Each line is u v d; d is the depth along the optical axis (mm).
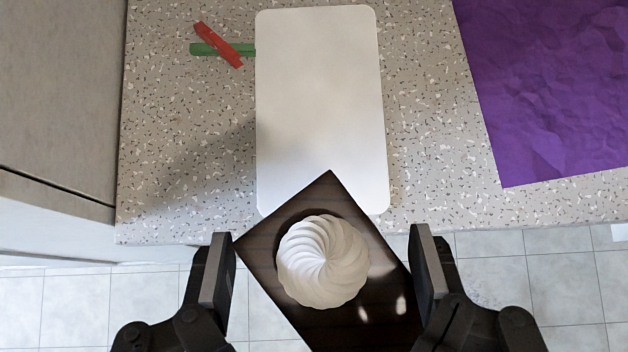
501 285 1339
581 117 509
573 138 504
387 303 194
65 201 408
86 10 456
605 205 488
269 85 521
